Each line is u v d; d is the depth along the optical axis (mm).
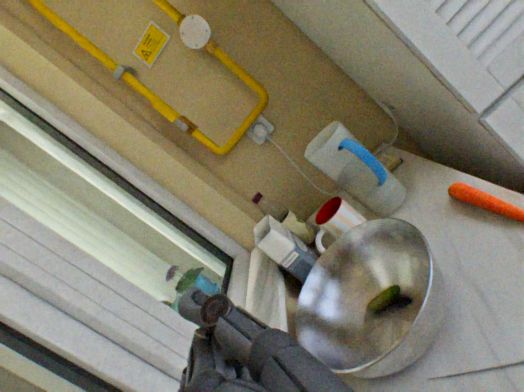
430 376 346
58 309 408
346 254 543
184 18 739
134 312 458
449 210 492
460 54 435
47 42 842
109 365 397
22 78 764
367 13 454
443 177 559
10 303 374
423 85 520
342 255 545
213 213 869
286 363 80
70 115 791
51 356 372
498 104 463
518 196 405
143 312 469
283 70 839
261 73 844
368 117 872
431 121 643
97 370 385
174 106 887
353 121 878
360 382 416
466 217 454
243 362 93
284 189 960
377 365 318
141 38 822
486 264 379
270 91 860
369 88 783
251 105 876
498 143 496
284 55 826
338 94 854
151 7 800
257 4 787
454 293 389
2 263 385
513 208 383
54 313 400
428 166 621
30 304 389
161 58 843
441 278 351
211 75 852
